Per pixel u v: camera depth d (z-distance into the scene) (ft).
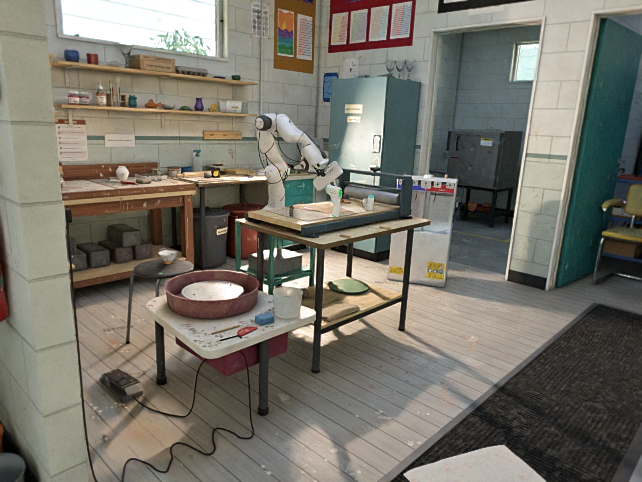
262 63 15.023
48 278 4.177
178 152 13.633
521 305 11.406
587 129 11.750
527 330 9.990
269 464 5.787
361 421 6.699
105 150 12.160
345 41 15.876
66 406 4.523
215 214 12.988
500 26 12.608
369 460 5.928
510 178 20.611
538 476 5.729
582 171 12.108
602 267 14.949
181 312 6.712
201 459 5.824
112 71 11.807
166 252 8.695
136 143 12.702
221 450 5.996
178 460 5.791
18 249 4.128
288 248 15.175
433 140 23.290
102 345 8.582
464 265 14.539
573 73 11.371
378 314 10.506
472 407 7.132
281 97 15.936
